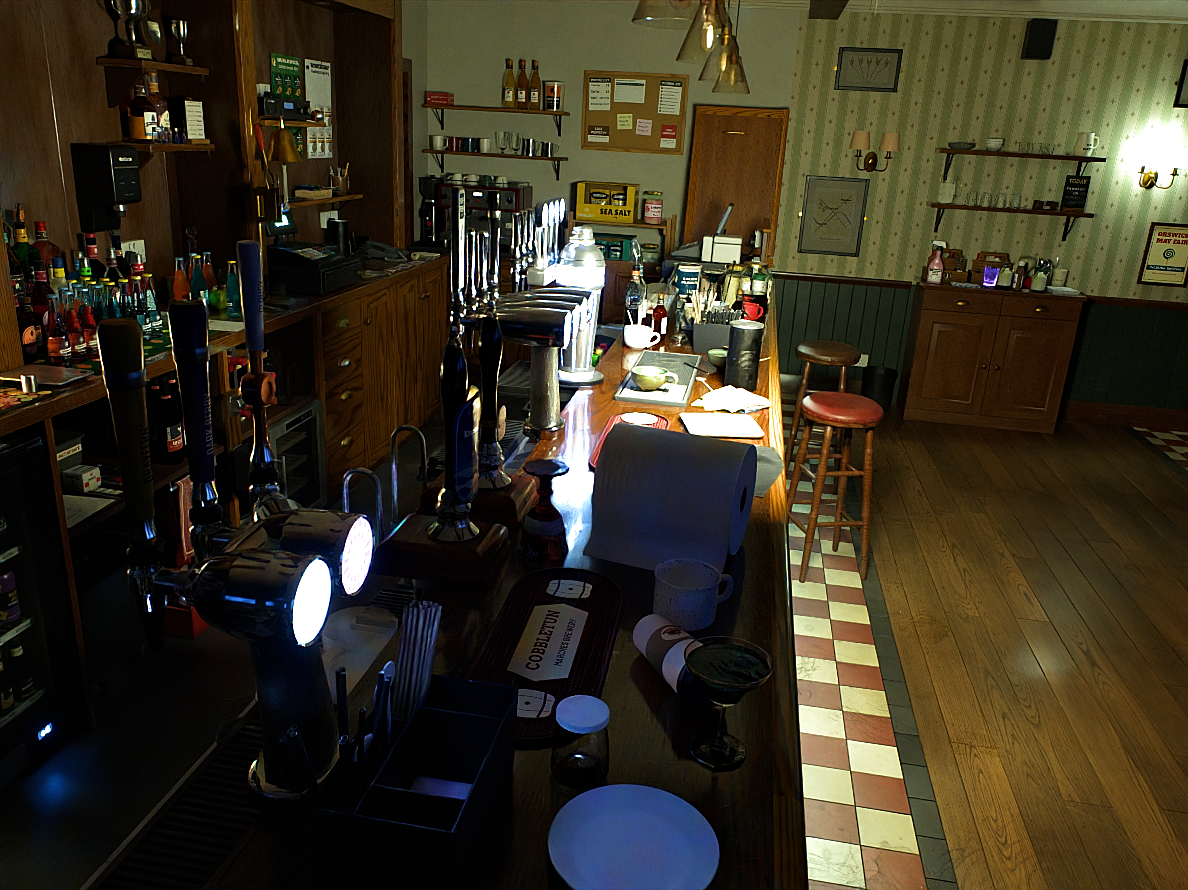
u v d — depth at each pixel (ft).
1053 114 19.293
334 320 13.138
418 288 16.327
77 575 10.142
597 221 20.355
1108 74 18.893
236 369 11.358
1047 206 19.574
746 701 4.085
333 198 15.742
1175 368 20.420
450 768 3.427
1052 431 20.036
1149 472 17.928
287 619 2.656
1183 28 18.419
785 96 20.088
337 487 13.842
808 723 9.595
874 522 14.810
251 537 2.979
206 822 3.355
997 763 9.132
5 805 7.871
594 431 7.630
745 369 8.987
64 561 8.265
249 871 3.022
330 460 13.501
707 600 4.576
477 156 21.656
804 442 12.795
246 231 12.333
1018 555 13.891
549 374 7.237
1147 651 11.375
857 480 16.622
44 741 8.377
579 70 20.665
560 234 21.233
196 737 8.855
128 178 10.597
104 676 9.716
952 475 17.151
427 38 21.025
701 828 3.247
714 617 4.683
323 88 15.958
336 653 4.448
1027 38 18.693
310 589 2.772
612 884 3.033
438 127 21.605
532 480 6.098
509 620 4.598
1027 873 7.756
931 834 8.138
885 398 20.956
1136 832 8.300
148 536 2.794
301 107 13.489
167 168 12.041
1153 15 18.384
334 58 16.293
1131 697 10.383
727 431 7.742
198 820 3.361
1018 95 19.297
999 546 14.172
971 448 18.774
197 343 2.920
